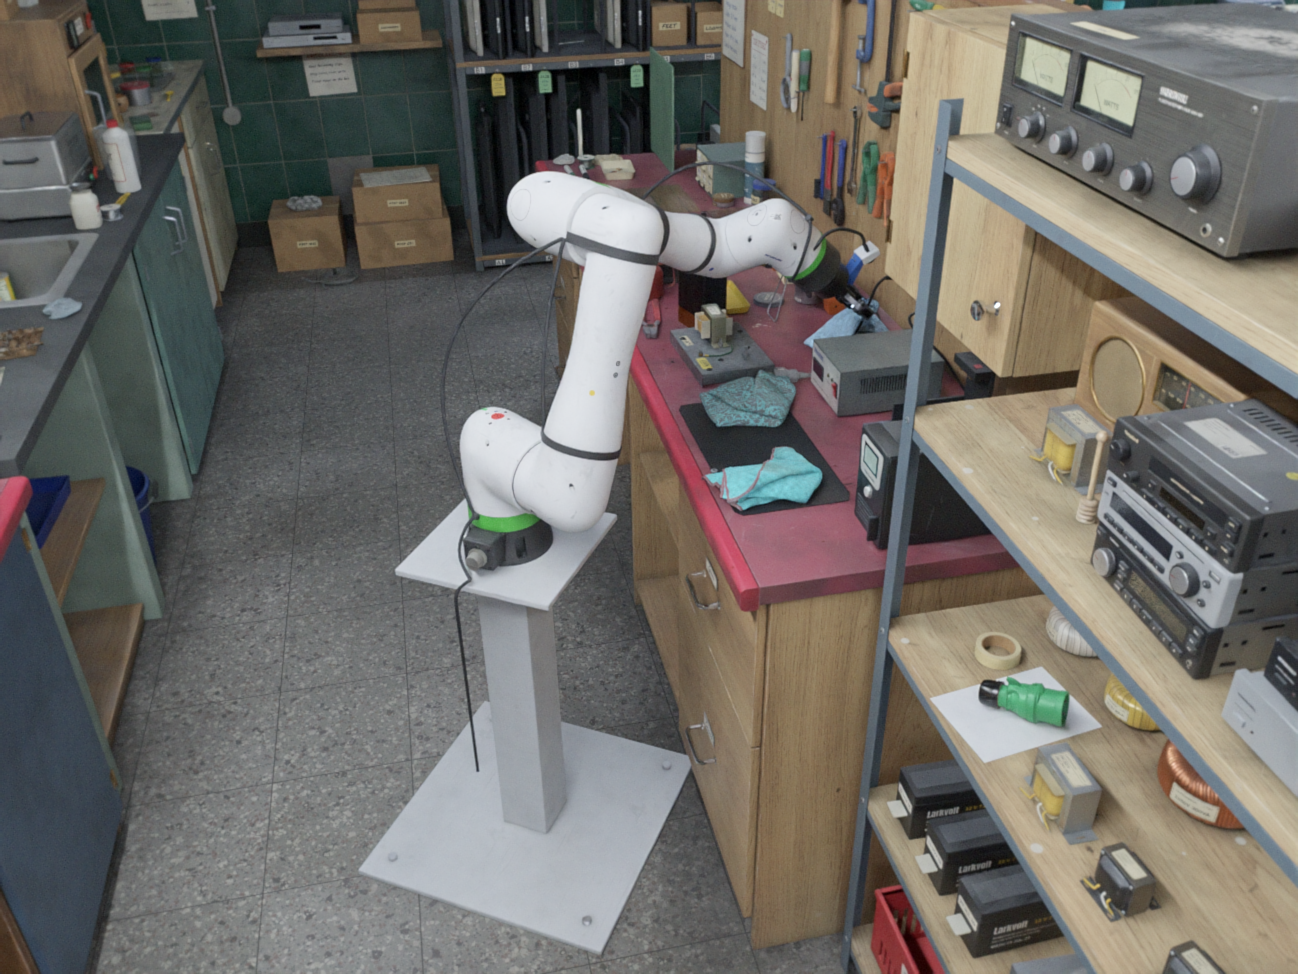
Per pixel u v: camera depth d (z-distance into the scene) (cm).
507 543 195.2
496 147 525.6
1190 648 101.9
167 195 361.6
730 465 194.7
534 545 197.4
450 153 541.1
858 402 208.1
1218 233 92.2
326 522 337.2
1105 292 155.9
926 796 171.3
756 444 200.8
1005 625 165.0
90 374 262.9
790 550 173.3
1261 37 106.3
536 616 208.0
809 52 275.2
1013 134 121.2
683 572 222.1
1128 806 135.6
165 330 335.1
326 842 234.3
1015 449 138.6
